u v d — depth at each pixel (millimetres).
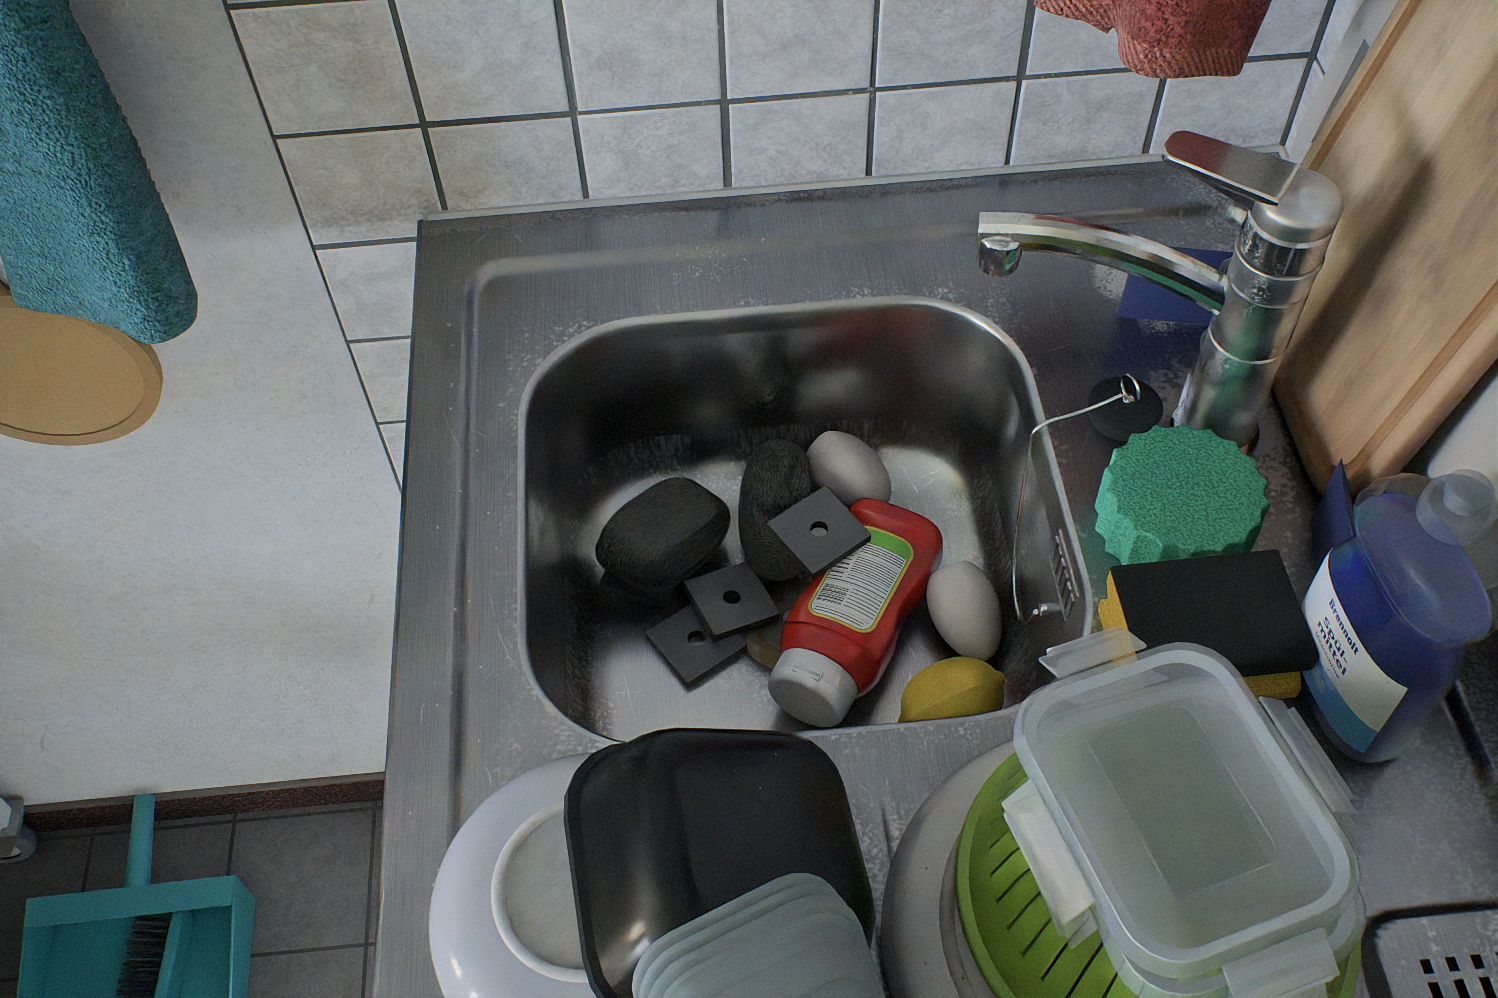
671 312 990
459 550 872
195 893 1611
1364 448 836
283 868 1705
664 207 1039
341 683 1542
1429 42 789
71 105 824
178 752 1628
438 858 756
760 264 1015
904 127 1016
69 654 1449
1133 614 790
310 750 1653
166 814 1731
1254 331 816
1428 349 782
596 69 953
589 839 690
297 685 1537
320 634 1462
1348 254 856
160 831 1735
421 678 819
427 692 814
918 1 935
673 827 660
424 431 924
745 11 928
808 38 949
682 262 1018
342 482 1272
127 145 868
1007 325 976
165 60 918
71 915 1599
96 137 841
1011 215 807
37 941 1620
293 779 1705
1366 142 842
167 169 985
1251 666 772
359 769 1700
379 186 1014
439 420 929
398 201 1027
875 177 1048
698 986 603
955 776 770
